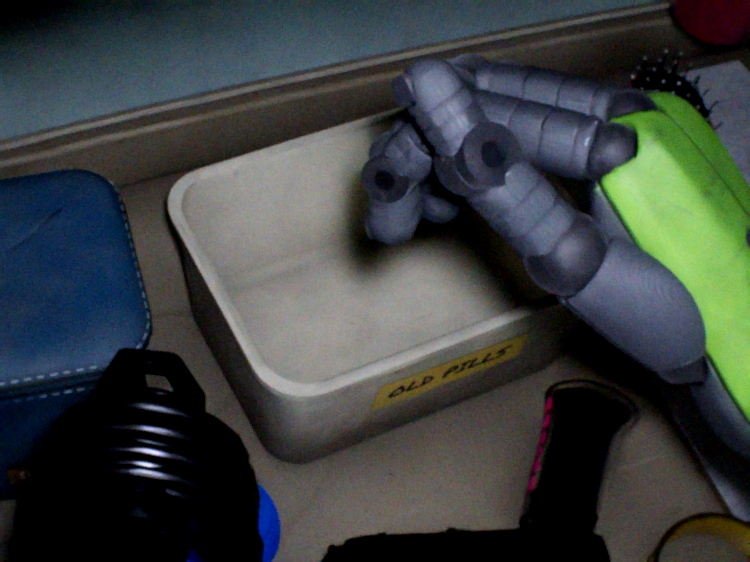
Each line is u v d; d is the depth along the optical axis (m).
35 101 0.714
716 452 0.704
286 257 0.747
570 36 0.829
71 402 0.593
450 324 0.739
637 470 0.701
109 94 0.733
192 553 0.601
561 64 0.844
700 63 0.895
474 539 0.549
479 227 0.776
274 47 0.756
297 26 0.749
